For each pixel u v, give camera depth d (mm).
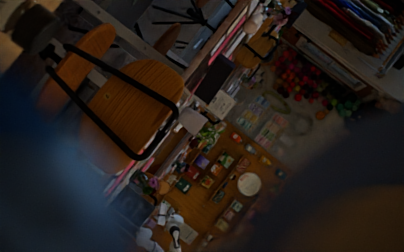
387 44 7631
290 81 9087
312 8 7756
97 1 3830
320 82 9082
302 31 8100
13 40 388
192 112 3302
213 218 9037
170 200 9059
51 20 384
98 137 2187
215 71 3085
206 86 3164
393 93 7954
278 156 9123
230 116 9081
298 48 9039
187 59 6531
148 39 5782
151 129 2167
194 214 9044
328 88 9069
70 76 2368
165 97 2186
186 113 3294
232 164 9071
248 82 6391
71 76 2380
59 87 2339
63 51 3007
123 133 2175
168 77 2204
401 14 7569
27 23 379
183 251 9020
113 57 5102
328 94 9066
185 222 9040
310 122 9126
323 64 8893
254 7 2937
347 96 9023
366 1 7501
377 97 8469
